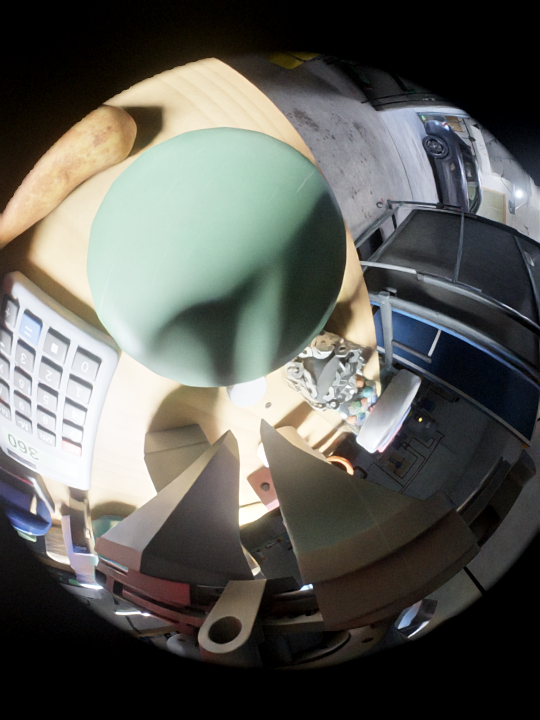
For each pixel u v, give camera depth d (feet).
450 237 1.960
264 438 0.214
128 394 0.288
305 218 0.193
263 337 0.247
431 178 5.460
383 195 3.868
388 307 1.966
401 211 4.829
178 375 0.198
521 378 1.076
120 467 0.320
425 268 2.035
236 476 0.235
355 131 1.899
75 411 0.174
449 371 2.209
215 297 0.184
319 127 1.641
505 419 1.134
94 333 0.187
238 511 0.193
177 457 0.301
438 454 8.605
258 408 0.541
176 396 0.363
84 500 0.225
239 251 0.173
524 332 0.682
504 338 0.919
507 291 0.954
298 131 1.629
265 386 0.459
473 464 5.786
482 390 1.656
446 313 1.565
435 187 6.364
